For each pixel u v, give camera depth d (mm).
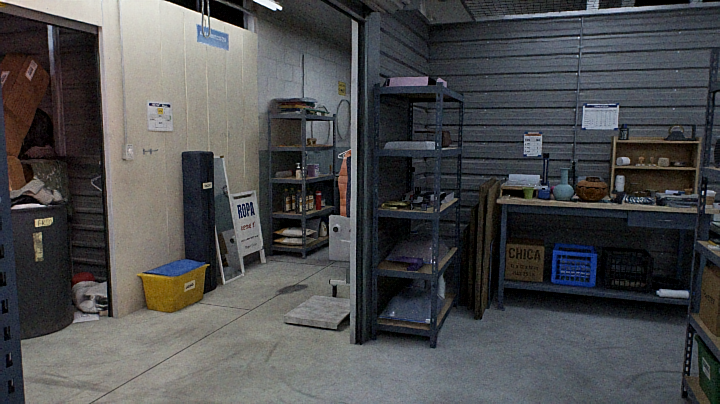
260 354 3345
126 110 3944
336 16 7646
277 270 5438
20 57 4201
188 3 7948
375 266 3538
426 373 3097
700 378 2687
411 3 3203
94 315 3984
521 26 4650
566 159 4656
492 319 4029
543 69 4631
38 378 2989
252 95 5601
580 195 3993
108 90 3774
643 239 4520
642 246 4529
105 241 3913
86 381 2958
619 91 4468
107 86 3763
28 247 3502
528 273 4370
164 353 3347
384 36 3690
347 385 2939
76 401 2736
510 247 4393
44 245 3575
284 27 6194
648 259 4038
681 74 4287
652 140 4232
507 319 4032
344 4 2952
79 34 4407
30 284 3532
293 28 6403
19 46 4649
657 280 4318
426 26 4882
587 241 4672
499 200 4134
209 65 4872
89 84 4409
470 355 3359
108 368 3125
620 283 4166
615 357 3349
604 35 4458
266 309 4213
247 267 5551
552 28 4569
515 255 4386
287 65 6305
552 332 3770
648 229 4498
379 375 3066
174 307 4122
